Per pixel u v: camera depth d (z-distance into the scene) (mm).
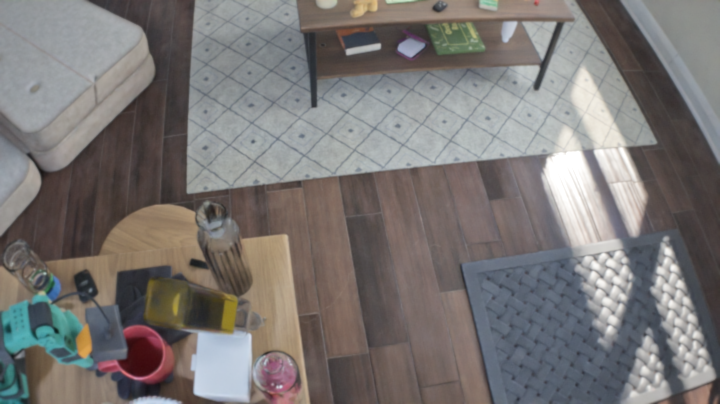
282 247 982
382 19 1788
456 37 2143
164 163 1990
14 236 1804
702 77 2157
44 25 2076
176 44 2324
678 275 1808
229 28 2372
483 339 1677
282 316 916
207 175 1961
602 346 1669
